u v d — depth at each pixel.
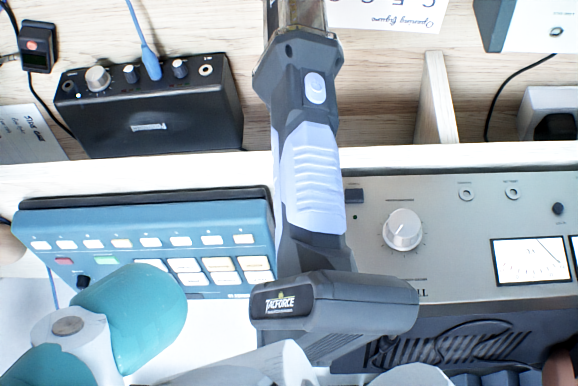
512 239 0.466
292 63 0.338
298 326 0.250
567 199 0.482
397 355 0.577
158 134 0.634
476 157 0.510
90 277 0.628
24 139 0.719
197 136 0.638
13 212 0.589
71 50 0.587
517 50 0.492
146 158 0.536
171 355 0.760
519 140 0.727
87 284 0.623
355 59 0.607
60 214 0.538
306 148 0.312
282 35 0.340
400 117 0.690
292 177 0.308
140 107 0.593
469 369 0.721
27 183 0.538
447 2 0.534
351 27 0.565
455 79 0.631
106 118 0.608
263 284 0.296
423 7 0.541
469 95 0.653
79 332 0.106
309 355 0.294
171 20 0.557
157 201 0.538
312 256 0.279
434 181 0.499
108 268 0.605
